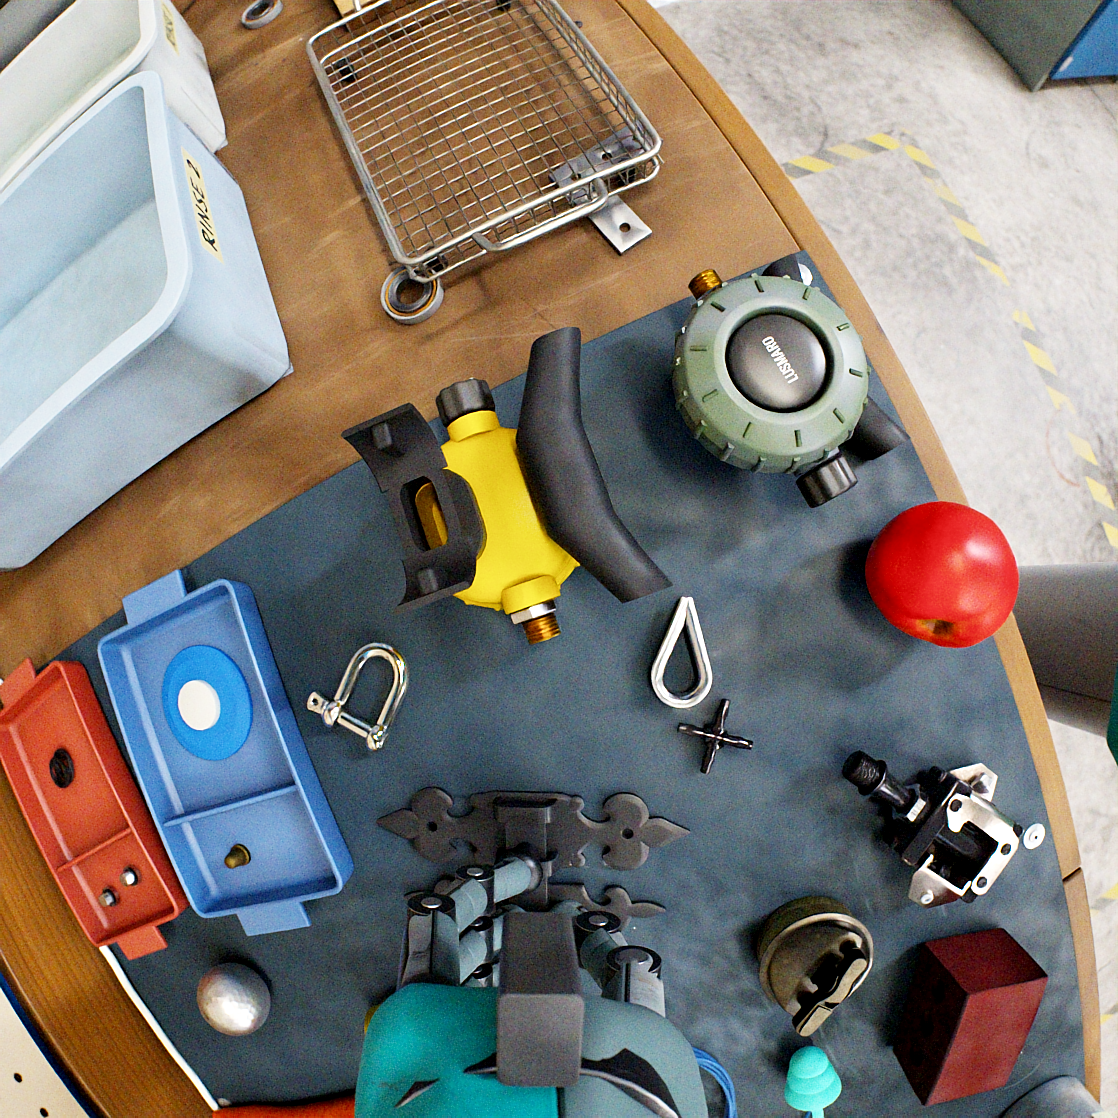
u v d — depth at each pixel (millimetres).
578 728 274
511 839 265
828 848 265
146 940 268
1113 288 1095
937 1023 223
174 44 236
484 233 269
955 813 230
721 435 212
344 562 283
